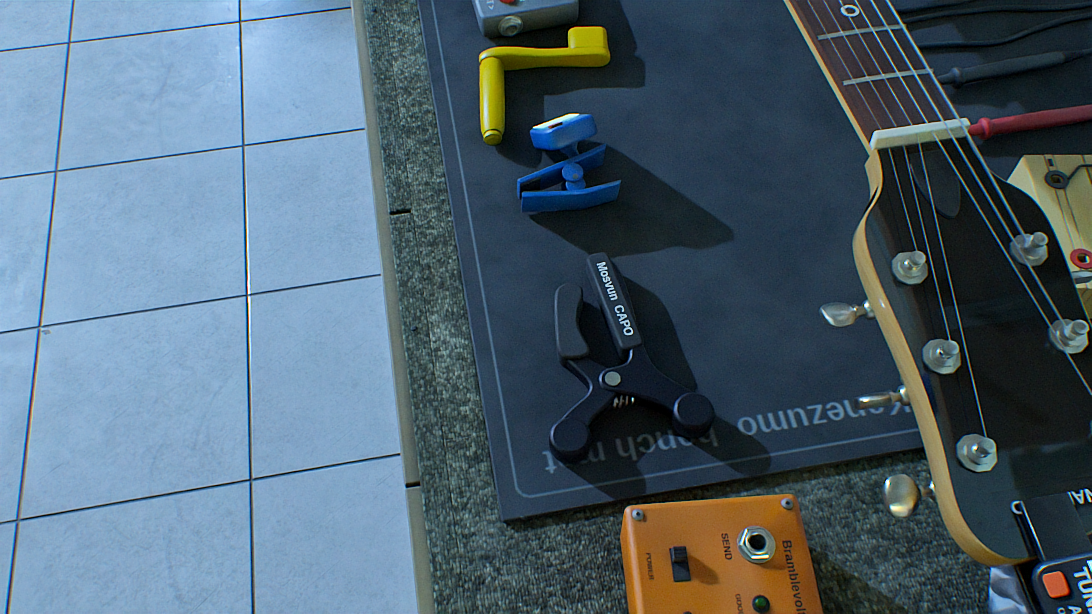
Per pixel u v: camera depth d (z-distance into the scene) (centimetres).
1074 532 35.7
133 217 157.7
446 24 65.0
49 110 170.0
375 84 62.7
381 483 133.2
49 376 142.7
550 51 61.8
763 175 57.9
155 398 140.5
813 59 62.8
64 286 150.9
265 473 134.3
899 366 40.0
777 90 61.5
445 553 46.6
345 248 153.9
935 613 44.8
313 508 131.5
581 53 61.7
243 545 129.0
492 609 45.1
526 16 63.0
